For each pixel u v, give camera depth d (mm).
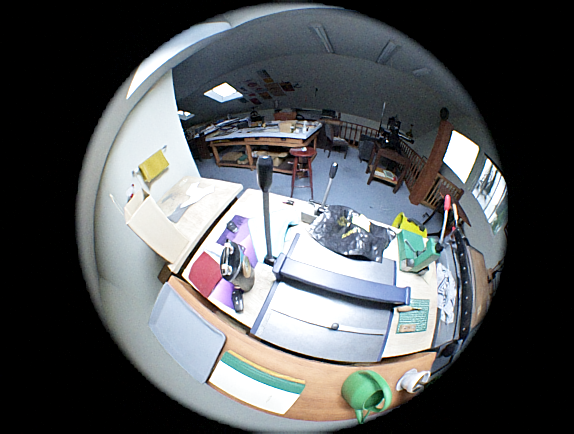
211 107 3764
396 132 1330
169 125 589
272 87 2668
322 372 178
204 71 1115
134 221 225
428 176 1362
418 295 316
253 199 697
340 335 256
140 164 460
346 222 534
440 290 292
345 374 161
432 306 256
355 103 2706
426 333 184
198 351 187
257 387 122
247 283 361
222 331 255
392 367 127
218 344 223
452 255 380
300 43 749
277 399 95
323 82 2146
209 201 676
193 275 397
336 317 294
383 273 363
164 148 651
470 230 748
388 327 241
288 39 620
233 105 3872
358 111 3099
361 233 420
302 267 323
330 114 3135
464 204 965
